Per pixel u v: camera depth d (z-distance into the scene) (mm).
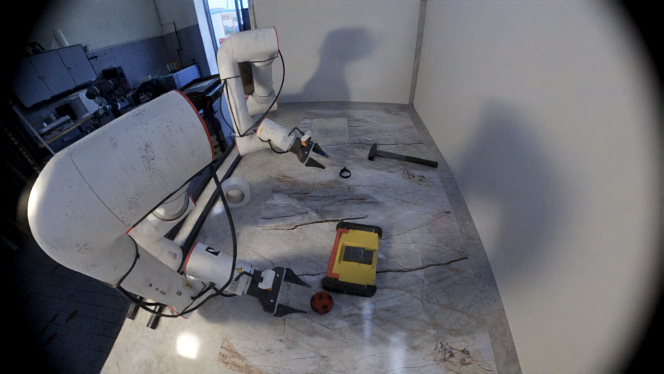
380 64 1280
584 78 228
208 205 737
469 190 710
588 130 236
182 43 3564
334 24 1115
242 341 419
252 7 1016
